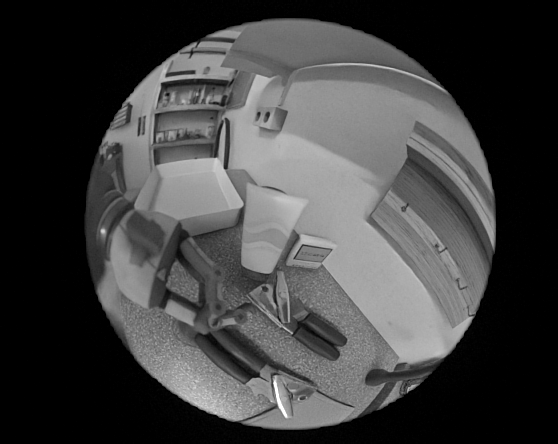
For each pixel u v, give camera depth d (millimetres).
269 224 130
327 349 128
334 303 218
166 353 50
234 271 208
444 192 77
